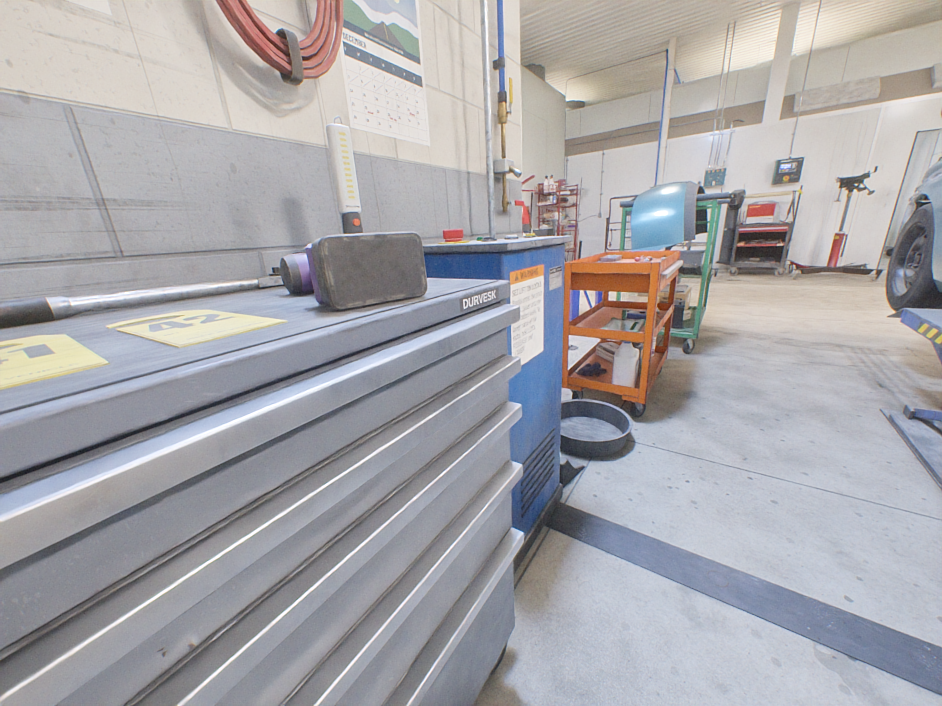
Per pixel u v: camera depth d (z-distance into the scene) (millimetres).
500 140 1336
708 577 1075
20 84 446
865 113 5609
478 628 637
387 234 404
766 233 6558
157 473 203
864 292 4706
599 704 807
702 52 7161
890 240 8684
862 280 5522
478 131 1219
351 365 325
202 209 616
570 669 874
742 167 6597
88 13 484
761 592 1023
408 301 427
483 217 1312
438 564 455
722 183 6706
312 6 720
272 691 312
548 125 7367
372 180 894
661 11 5723
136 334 330
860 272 5586
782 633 923
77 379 223
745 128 6414
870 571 1068
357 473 325
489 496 564
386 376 338
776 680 830
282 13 677
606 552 1181
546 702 816
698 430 1836
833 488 1398
